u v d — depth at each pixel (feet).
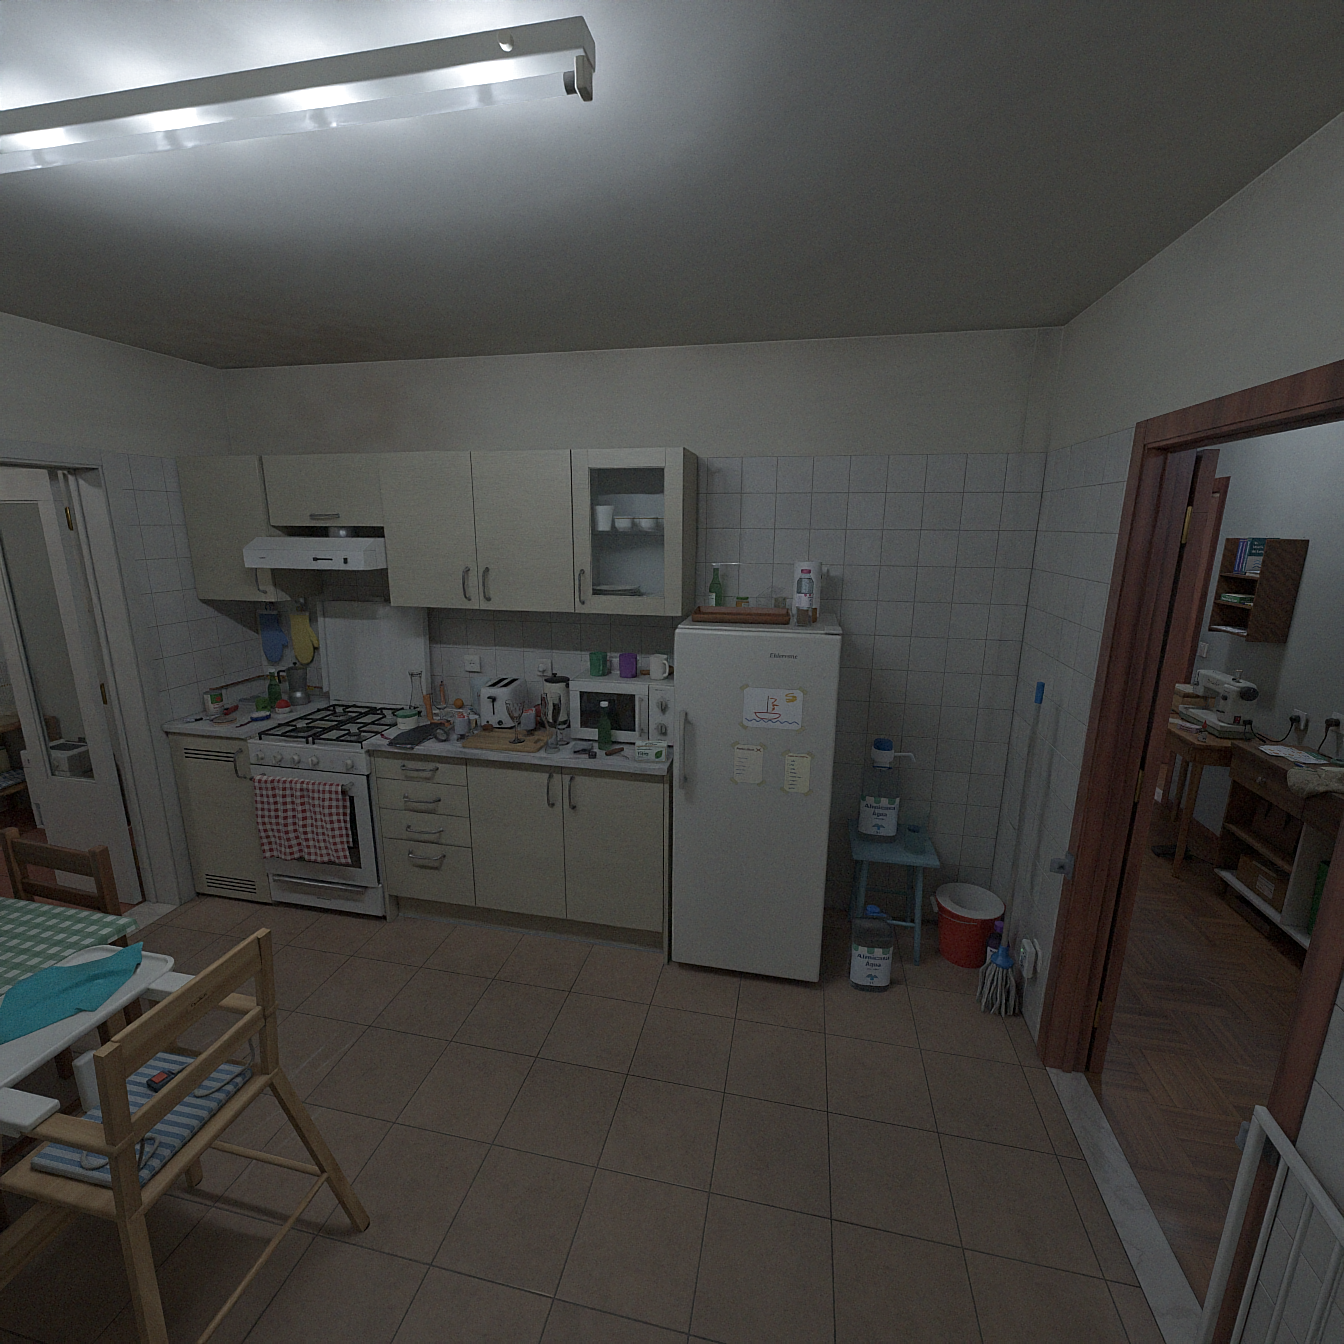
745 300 7.048
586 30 3.135
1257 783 9.690
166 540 9.686
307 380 10.154
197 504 9.809
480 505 8.850
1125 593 6.065
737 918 8.336
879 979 8.332
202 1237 5.493
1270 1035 7.735
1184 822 10.949
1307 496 10.466
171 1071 4.824
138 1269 3.915
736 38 3.235
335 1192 5.380
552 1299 5.071
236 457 9.490
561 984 8.520
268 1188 5.899
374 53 3.319
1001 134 4.020
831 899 10.197
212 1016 7.937
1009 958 7.957
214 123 3.640
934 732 9.292
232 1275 5.218
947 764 9.353
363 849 9.448
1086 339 7.213
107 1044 3.678
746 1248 5.433
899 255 5.842
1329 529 9.989
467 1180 5.980
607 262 6.037
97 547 9.012
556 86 3.232
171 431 9.673
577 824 8.722
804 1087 6.986
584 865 8.840
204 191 4.773
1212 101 3.695
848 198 4.822
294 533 10.204
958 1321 4.944
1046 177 4.515
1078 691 6.932
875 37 3.223
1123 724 6.284
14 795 13.480
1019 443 8.271
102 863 6.084
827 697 7.462
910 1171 6.087
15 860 6.454
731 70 3.464
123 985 4.984
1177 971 8.836
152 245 5.720
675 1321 4.934
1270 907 9.559
